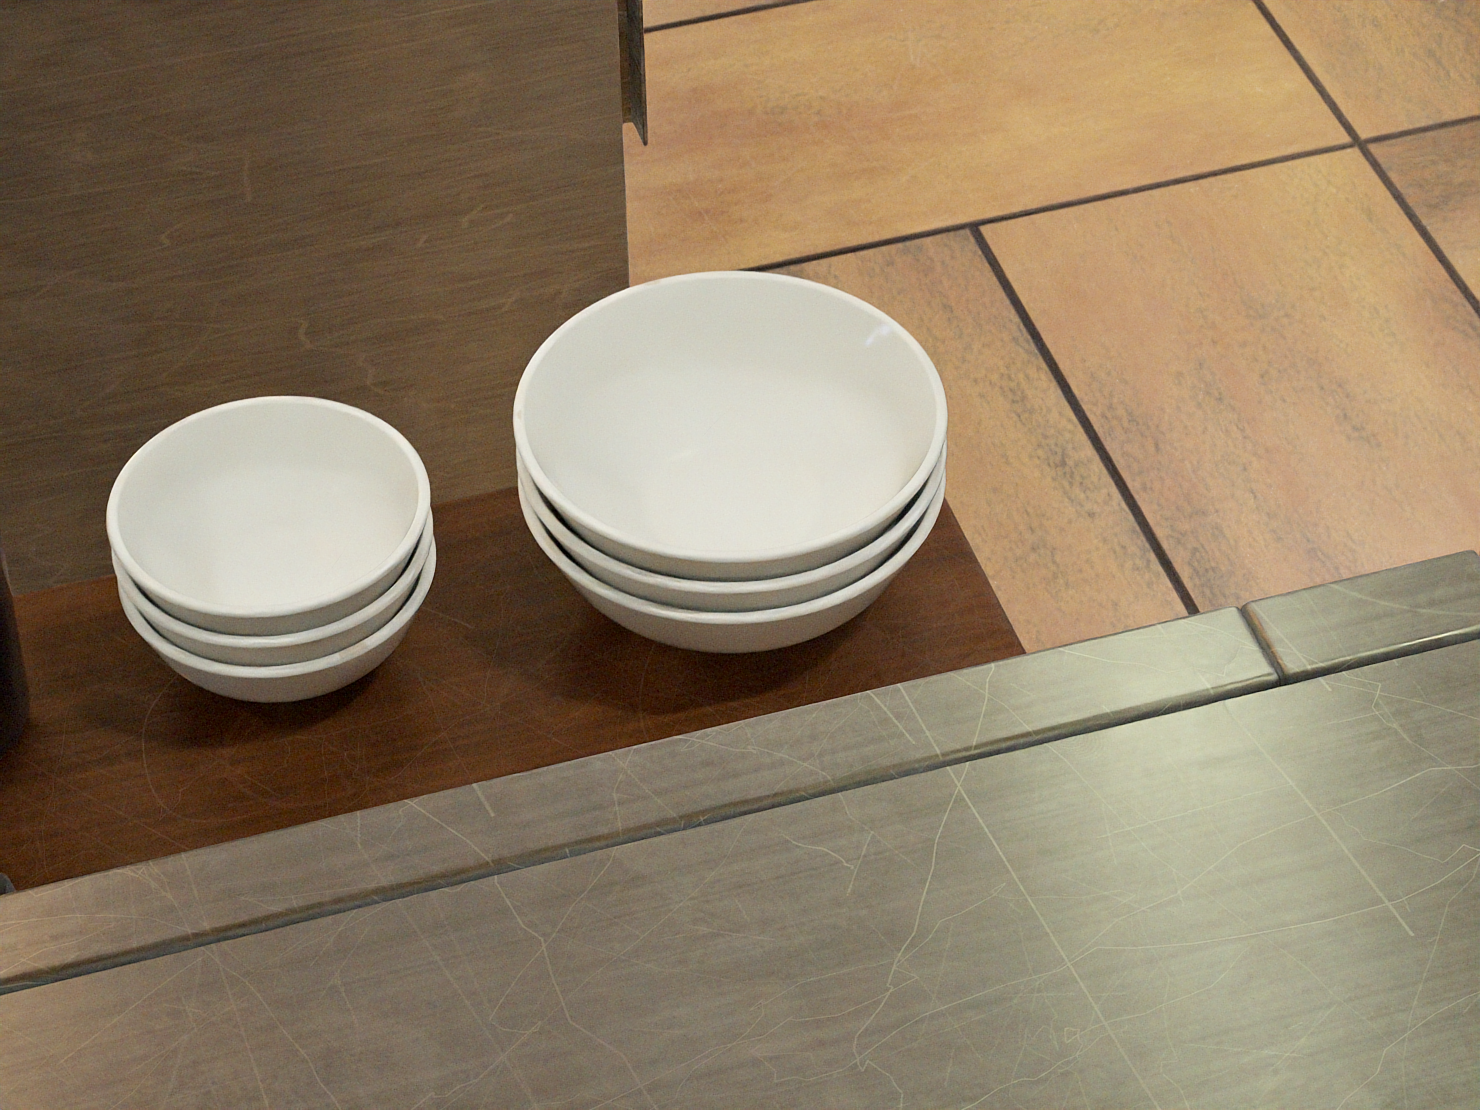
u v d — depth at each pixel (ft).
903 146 8.789
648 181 8.706
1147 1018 2.247
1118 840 2.354
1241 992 2.261
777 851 2.352
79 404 6.323
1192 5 9.192
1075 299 8.360
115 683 4.162
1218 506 7.847
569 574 4.014
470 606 4.243
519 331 6.513
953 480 7.921
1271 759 2.404
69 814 4.016
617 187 6.358
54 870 3.956
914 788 2.390
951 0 9.226
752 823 2.370
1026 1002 2.258
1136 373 8.169
